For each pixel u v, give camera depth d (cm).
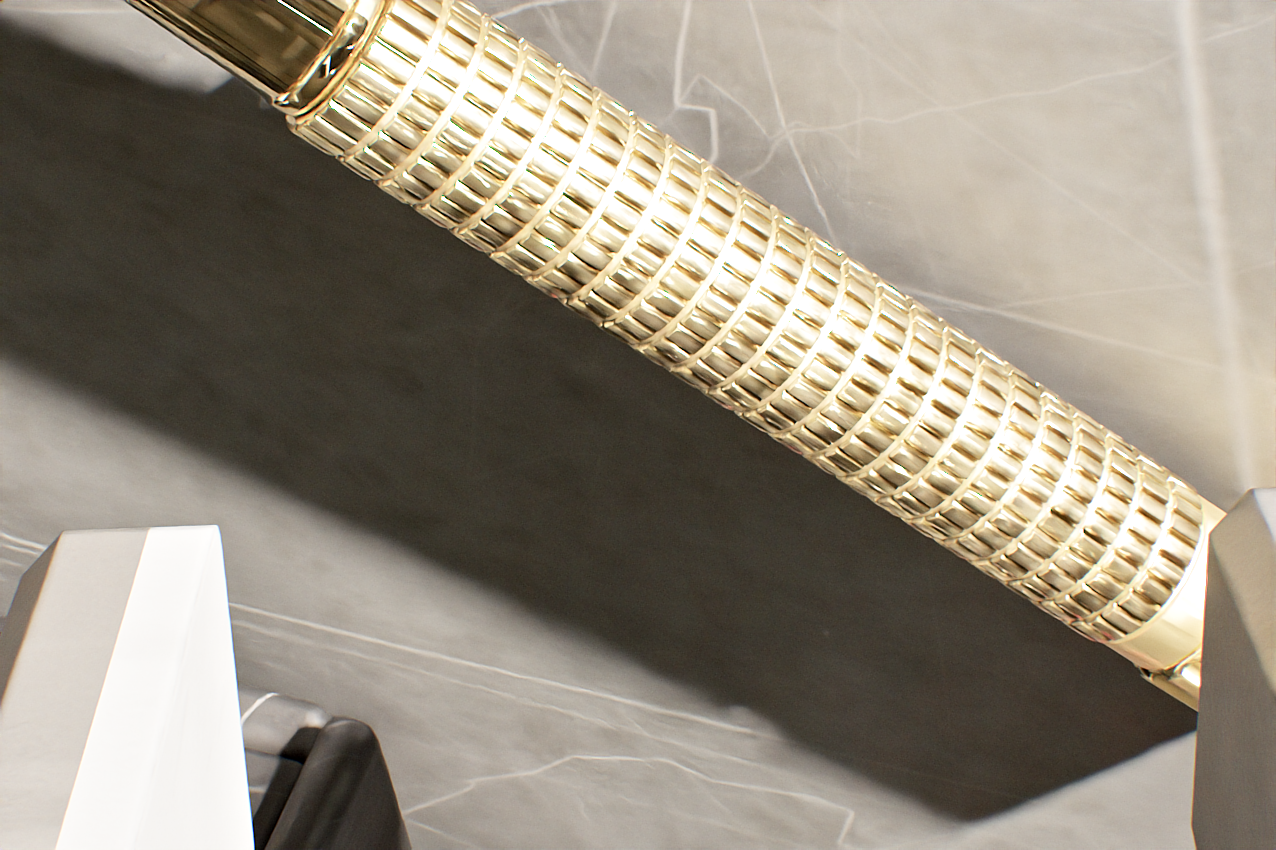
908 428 20.1
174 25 18.6
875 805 26.7
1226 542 15.4
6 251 24.6
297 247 23.2
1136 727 24.4
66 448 26.7
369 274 23.1
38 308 25.1
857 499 23.2
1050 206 19.9
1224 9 18.1
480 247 19.4
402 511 25.6
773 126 20.3
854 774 26.4
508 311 22.9
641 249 19.3
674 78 20.2
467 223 19.3
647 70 20.2
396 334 23.6
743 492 23.7
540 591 25.8
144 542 15.5
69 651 14.5
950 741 25.5
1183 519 20.9
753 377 19.8
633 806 28.2
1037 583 20.8
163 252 23.8
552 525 25.0
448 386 23.9
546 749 28.0
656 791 27.9
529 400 23.7
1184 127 19.0
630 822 28.5
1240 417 21.0
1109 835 25.8
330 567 26.7
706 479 23.7
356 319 23.6
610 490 24.3
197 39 18.6
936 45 19.1
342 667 28.1
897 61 19.4
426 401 24.2
